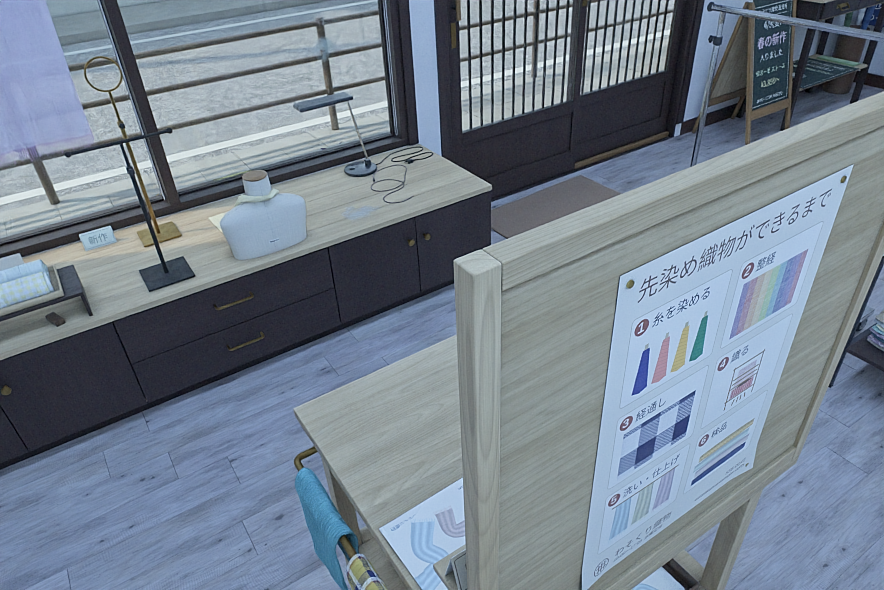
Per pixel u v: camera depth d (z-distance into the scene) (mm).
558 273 594
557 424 723
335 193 2924
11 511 2176
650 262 670
